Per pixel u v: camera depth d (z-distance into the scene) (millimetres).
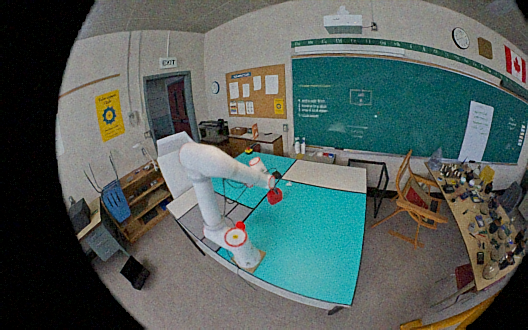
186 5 1056
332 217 944
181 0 901
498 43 596
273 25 1821
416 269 900
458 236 1018
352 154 2077
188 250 1137
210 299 661
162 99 3351
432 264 865
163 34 1403
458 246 886
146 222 1171
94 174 537
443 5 881
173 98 3272
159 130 3382
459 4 658
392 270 997
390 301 664
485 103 1076
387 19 1333
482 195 802
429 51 1275
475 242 431
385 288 822
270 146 2511
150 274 558
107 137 823
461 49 1042
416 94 1525
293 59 1908
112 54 634
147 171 1327
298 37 1788
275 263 619
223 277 957
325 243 749
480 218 574
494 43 653
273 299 825
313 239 781
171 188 1064
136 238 866
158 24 1120
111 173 861
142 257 690
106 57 545
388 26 1366
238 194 1159
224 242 533
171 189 1063
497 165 1126
